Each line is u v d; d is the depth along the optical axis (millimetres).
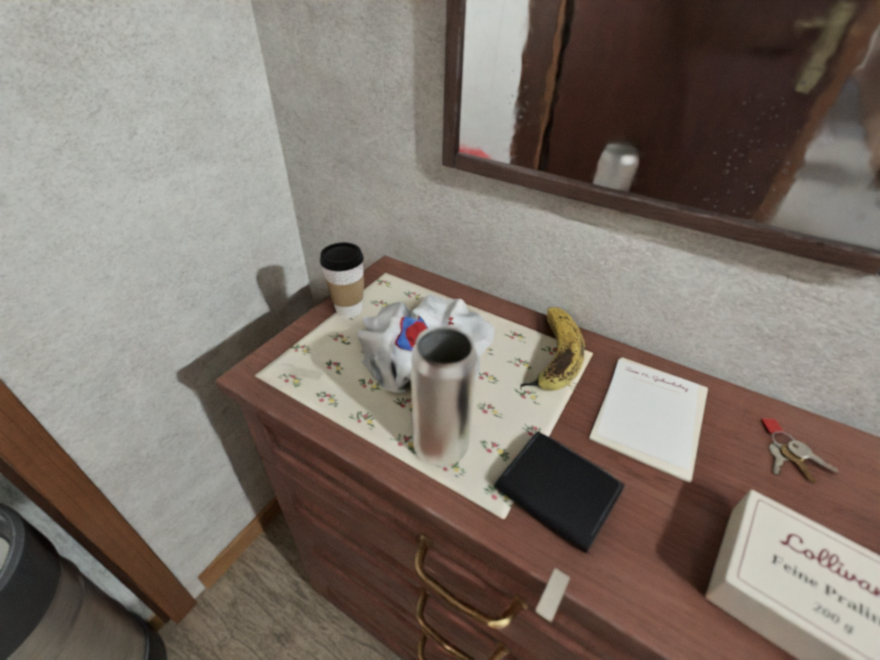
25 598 677
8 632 661
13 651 678
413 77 666
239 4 731
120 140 658
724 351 646
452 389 441
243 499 1195
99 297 710
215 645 1103
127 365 789
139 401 834
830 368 586
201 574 1153
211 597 1179
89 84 606
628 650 456
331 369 649
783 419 598
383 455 546
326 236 971
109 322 737
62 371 705
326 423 580
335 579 950
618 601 434
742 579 409
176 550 1055
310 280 1094
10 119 555
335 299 706
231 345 968
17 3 527
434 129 694
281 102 829
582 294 716
